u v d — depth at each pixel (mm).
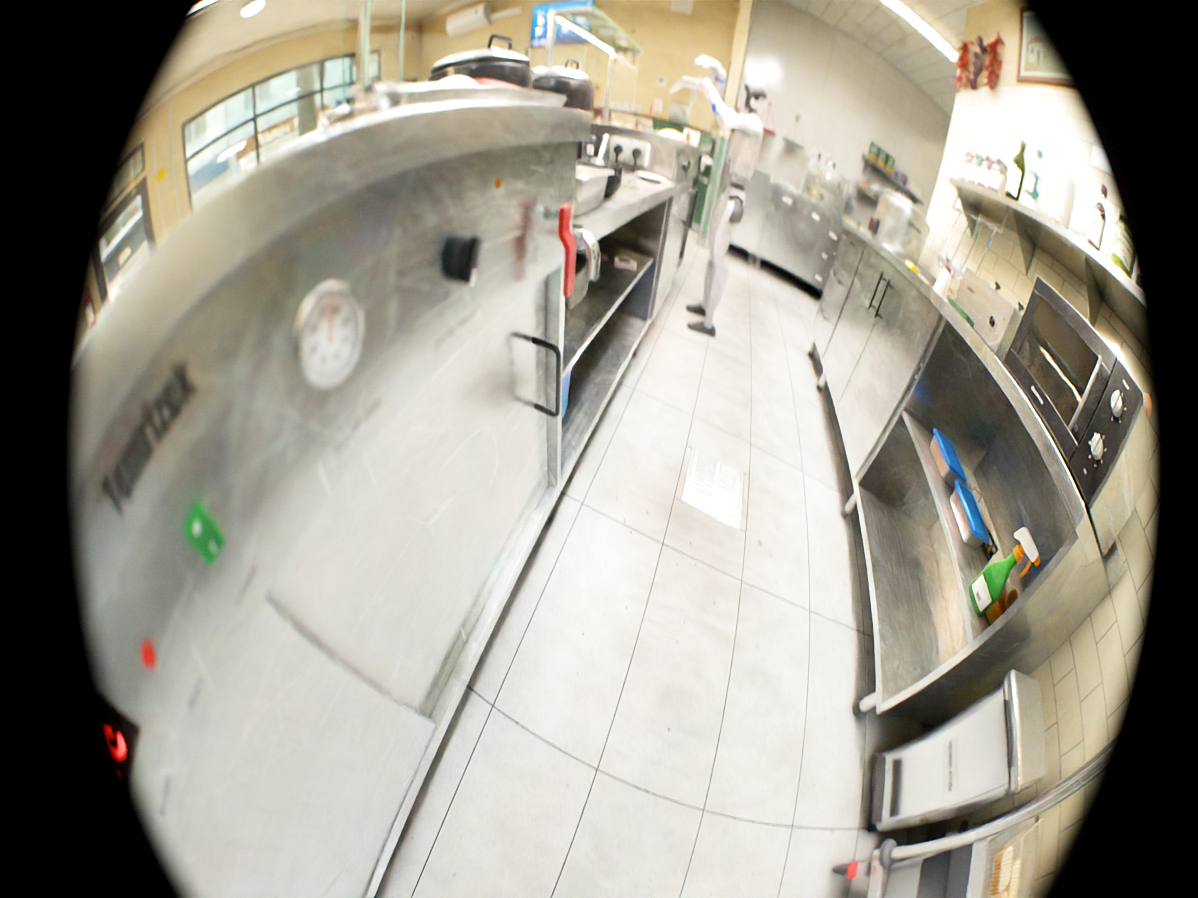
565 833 545
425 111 156
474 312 331
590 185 517
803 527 1168
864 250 1262
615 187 648
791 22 1722
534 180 343
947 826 334
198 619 66
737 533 1112
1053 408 205
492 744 639
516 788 589
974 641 344
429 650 478
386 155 145
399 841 427
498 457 582
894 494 1048
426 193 206
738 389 1651
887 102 1684
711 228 1748
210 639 75
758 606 954
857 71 1683
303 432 160
